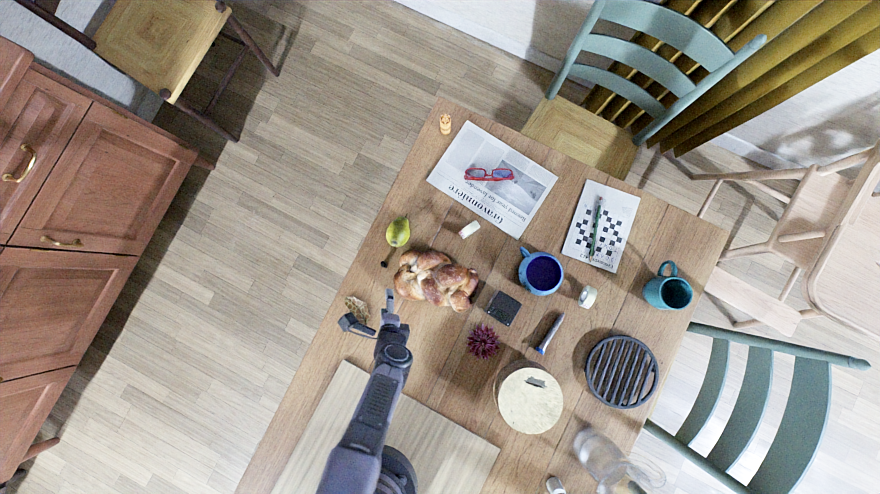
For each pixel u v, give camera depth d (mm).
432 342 953
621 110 1526
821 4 903
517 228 966
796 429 823
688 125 1461
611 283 949
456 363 946
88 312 1469
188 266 1768
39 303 1271
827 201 1136
